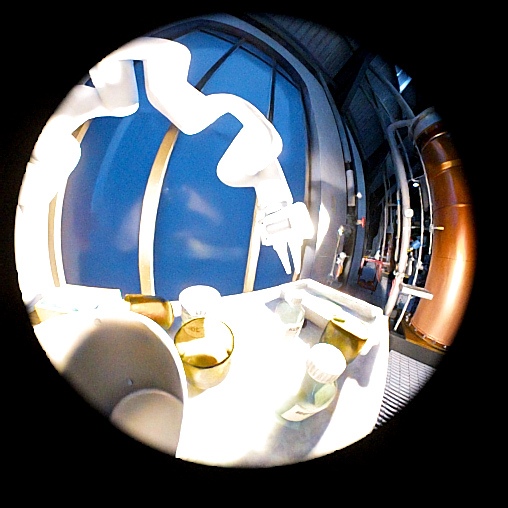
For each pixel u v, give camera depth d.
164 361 0.052
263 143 0.122
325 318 0.192
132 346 0.050
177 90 0.083
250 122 0.104
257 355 0.140
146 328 0.056
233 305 0.287
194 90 0.094
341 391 0.052
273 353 0.145
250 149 0.133
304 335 0.185
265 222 0.243
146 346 0.055
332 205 0.954
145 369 0.051
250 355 0.139
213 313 0.174
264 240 0.253
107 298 0.111
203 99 0.092
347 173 0.964
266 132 0.113
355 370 0.076
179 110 0.105
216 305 0.179
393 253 2.085
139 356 0.051
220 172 0.191
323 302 0.304
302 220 0.180
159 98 0.086
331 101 0.867
